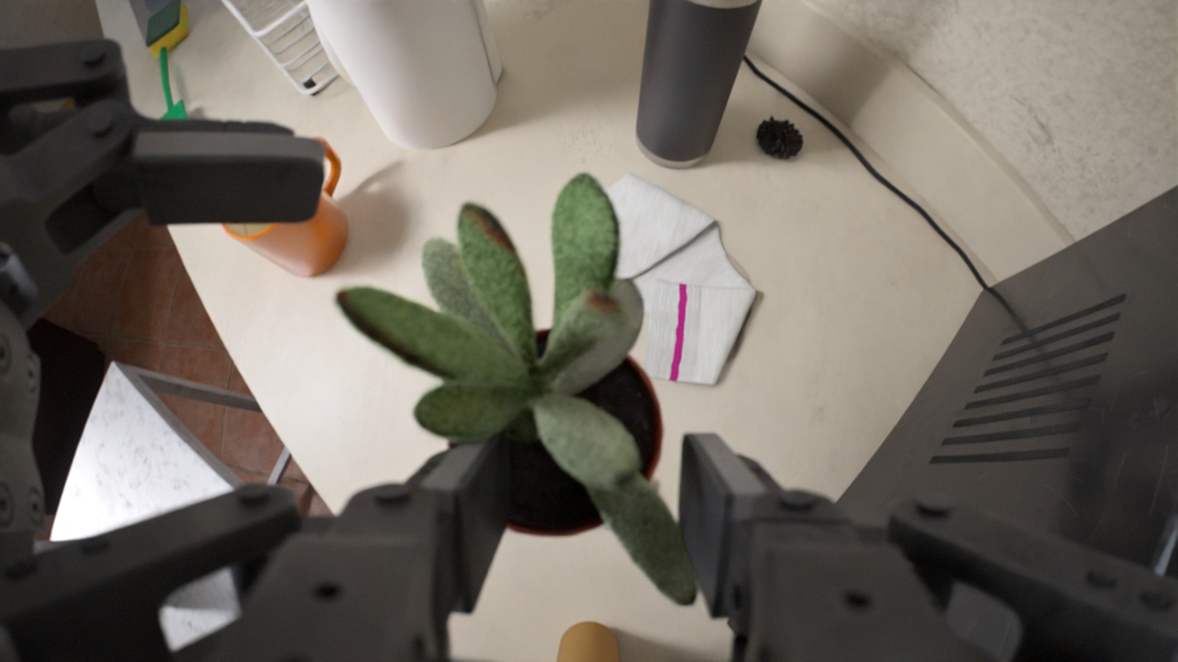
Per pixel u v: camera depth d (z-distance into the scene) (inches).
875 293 16.04
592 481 2.90
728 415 15.09
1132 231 7.89
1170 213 6.59
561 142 17.38
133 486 19.84
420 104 14.79
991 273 16.28
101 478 19.84
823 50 15.67
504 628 13.53
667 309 15.68
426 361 2.65
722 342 15.14
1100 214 10.97
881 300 15.98
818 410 15.10
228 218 3.32
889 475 12.16
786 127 17.08
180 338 52.47
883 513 10.90
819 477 14.59
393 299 2.73
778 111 17.82
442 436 3.34
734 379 15.35
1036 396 8.39
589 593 13.82
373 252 16.40
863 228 16.63
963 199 15.25
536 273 16.18
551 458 4.66
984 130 13.18
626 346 4.87
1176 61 6.09
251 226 14.39
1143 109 7.70
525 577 13.93
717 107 13.90
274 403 15.12
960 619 5.96
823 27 14.85
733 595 2.44
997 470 8.03
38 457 33.19
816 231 16.58
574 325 3.39
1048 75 9.79
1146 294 6.38
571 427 3.30
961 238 16.62
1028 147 12.07
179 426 21.70
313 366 15.44
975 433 9.78
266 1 20.22
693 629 13.51
